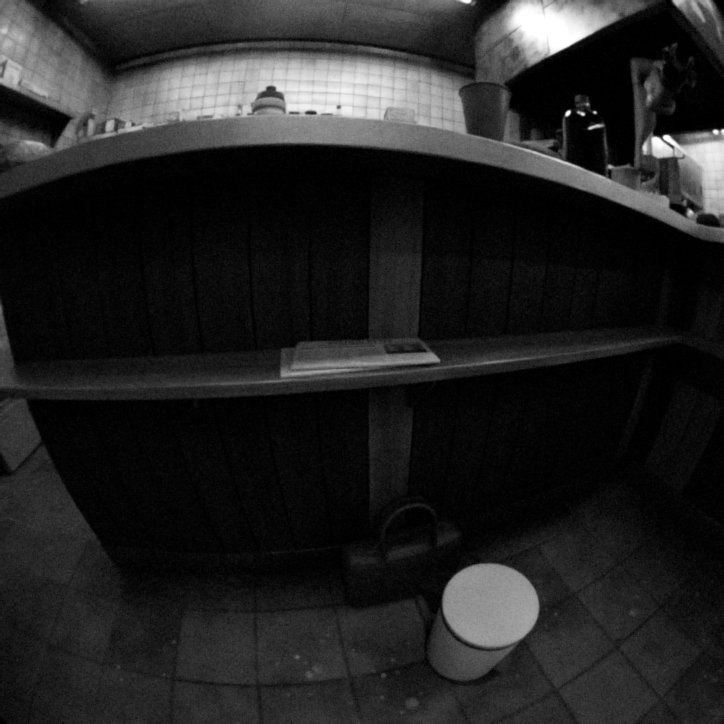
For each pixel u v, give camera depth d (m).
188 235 0.395
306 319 0.486
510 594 0.387
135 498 0.479
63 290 0.341
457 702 0.334
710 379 0.634
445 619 0.361
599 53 1.273
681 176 1.772
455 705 0.327
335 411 0.548
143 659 0.297
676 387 0.758
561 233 0.575
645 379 0.846
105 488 0.452
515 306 0.590
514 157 0.364
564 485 0.860
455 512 0.733
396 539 0.594
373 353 0.447
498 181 0.442
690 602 0.391
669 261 0.727
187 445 0.485
